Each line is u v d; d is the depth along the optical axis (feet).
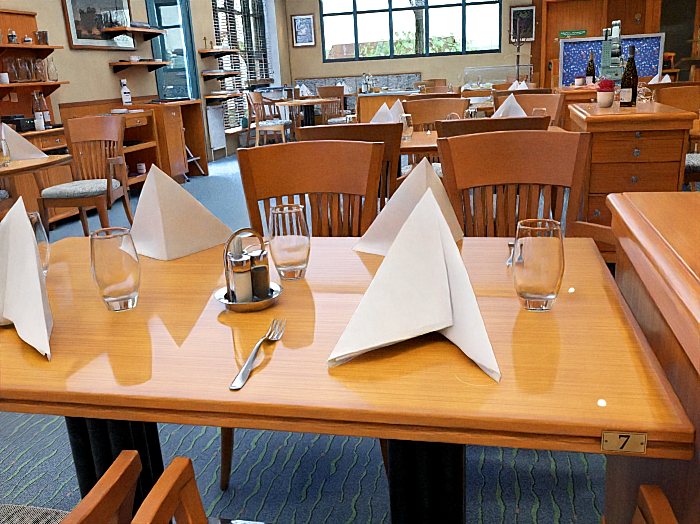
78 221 18.272
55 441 6.968
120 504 2.568
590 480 5.837
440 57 38.232
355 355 2.831
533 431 2.268
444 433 2.351
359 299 3.551
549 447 2.273
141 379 2.736
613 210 3.904
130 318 3.454
